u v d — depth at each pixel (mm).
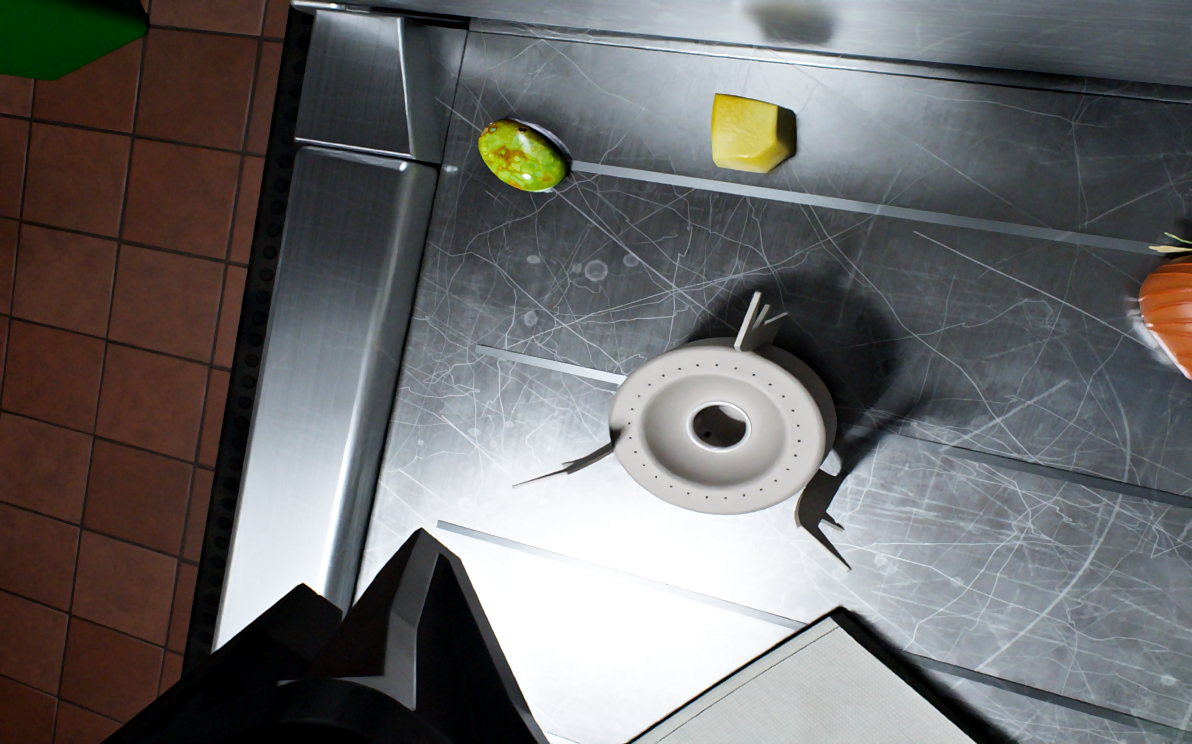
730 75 318
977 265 301
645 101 329
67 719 1717
